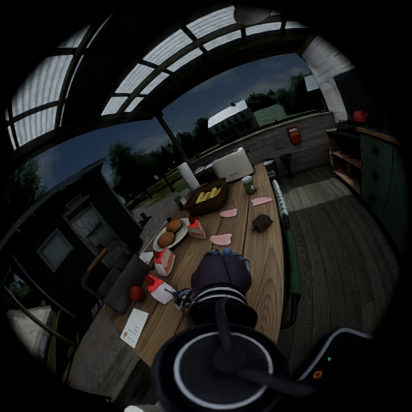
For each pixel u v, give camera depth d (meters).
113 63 0.503
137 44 0.378
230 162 0.778
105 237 5.504
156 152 47.138
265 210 0.452
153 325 0.278
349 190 0.867
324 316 0.385
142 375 0.489
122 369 0.541
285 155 1.832
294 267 0.278
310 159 1.659
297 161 1.821
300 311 0.548
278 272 0.245
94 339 0.990
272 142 1.843
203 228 0.595
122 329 0.291
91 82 0.569
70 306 1.644
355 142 0.673
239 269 0.146
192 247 0.521
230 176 0.838
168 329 0.252
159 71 0.947
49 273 1.505
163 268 0.434
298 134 1.474
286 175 2.092
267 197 0.496
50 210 1.872
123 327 0.299
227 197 0.722
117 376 0.437
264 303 0.207
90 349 0.792
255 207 0.503
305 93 16.726
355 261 0.443
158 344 0.216
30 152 0.452
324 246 0.779
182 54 0.727
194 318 0.075
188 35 0.441
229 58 1.073
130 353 0.754
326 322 0.340
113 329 1.139
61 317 1.871
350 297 0.314
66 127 0.783
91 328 1.232
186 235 0.625
